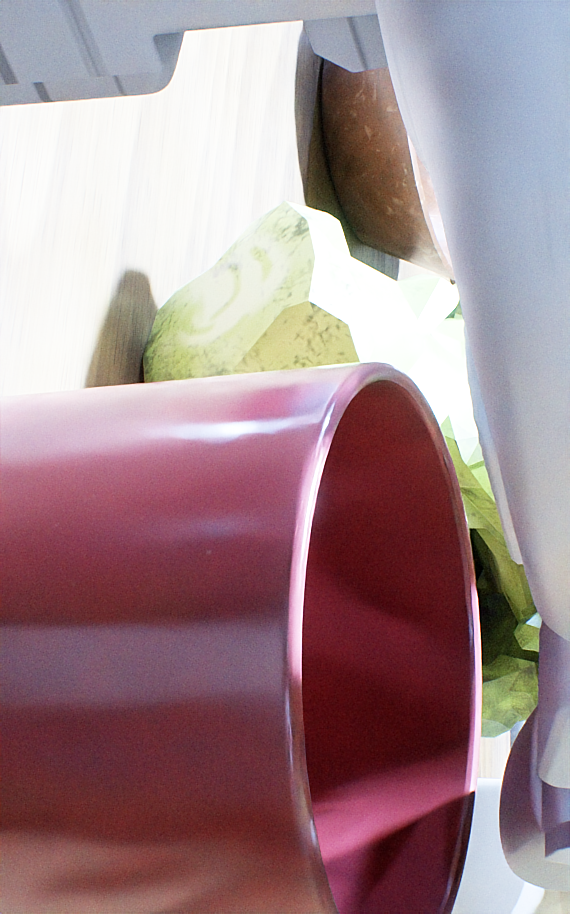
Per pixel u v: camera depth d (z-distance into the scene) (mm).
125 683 137
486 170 75
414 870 186
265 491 139
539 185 73
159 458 149
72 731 140
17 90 105
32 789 142
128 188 306
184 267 331
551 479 88
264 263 286
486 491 310
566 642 131
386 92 411
